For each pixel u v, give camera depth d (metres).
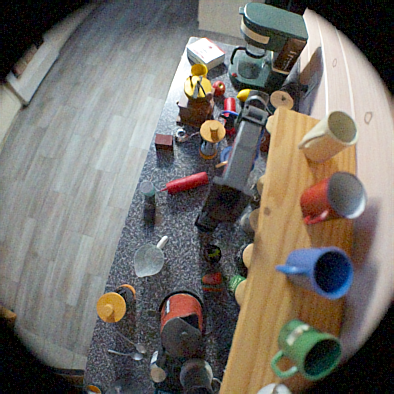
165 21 2.284
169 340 0.516
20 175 1.743
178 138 0.898
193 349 0.516
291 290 0.370
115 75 2.043
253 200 0.810
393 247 0.293
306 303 0.365
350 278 0.288
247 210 0.838
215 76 0.990
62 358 1.406
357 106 0.465
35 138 1.836
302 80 0.874
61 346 1.432
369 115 0.415
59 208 1.694
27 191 1.712
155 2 2.391
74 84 2.000
